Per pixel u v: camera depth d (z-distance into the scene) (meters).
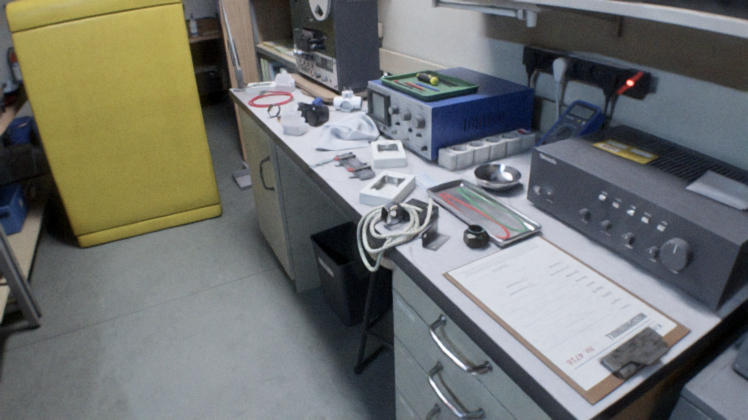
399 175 1.078
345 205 1.046
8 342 1.765
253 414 1.473
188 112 2.330
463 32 1.583
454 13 1.596
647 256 0.724
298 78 1.952
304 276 1.988
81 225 2.341
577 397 0.551
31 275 2.197
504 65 1.451
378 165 1.176
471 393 0.800
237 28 2.879
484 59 1.527
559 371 0.586
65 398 1.519
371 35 1.620
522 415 0.672
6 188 2.456
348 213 1.042
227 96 5.005
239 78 1.941
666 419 0.764
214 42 4.657
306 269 1.978
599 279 0.745
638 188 0.755
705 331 0.626
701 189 0.728
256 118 1.644
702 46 0.882
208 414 1.474
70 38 1.962
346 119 1.452
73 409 1.478
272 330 1.821
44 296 2.043
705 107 0.916
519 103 1.236
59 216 2.754
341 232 1.896
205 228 2.540
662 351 0.570
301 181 1.791
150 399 1.527
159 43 2.135
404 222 0.943
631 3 0.708
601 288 0.725
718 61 0.861
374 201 1.004
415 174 1.136
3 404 1.479
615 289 0.720
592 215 0.830
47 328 1.846
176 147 2.380
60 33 1.935
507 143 1.196
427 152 1.179
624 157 0.870
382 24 2.054
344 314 1.783
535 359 0.611
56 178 2.194
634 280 0.742
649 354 0.574
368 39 1.621
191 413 1.477
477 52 1.549
